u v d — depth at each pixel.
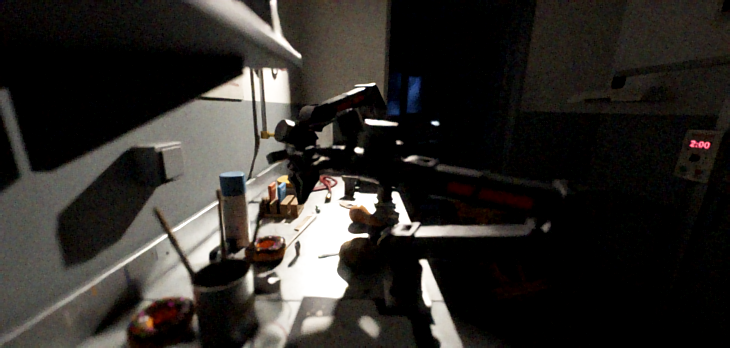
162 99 0.357
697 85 1.527
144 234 0.581
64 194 0.423
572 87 2.084
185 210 0.715
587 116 2.142
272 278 0.587
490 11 3.840
